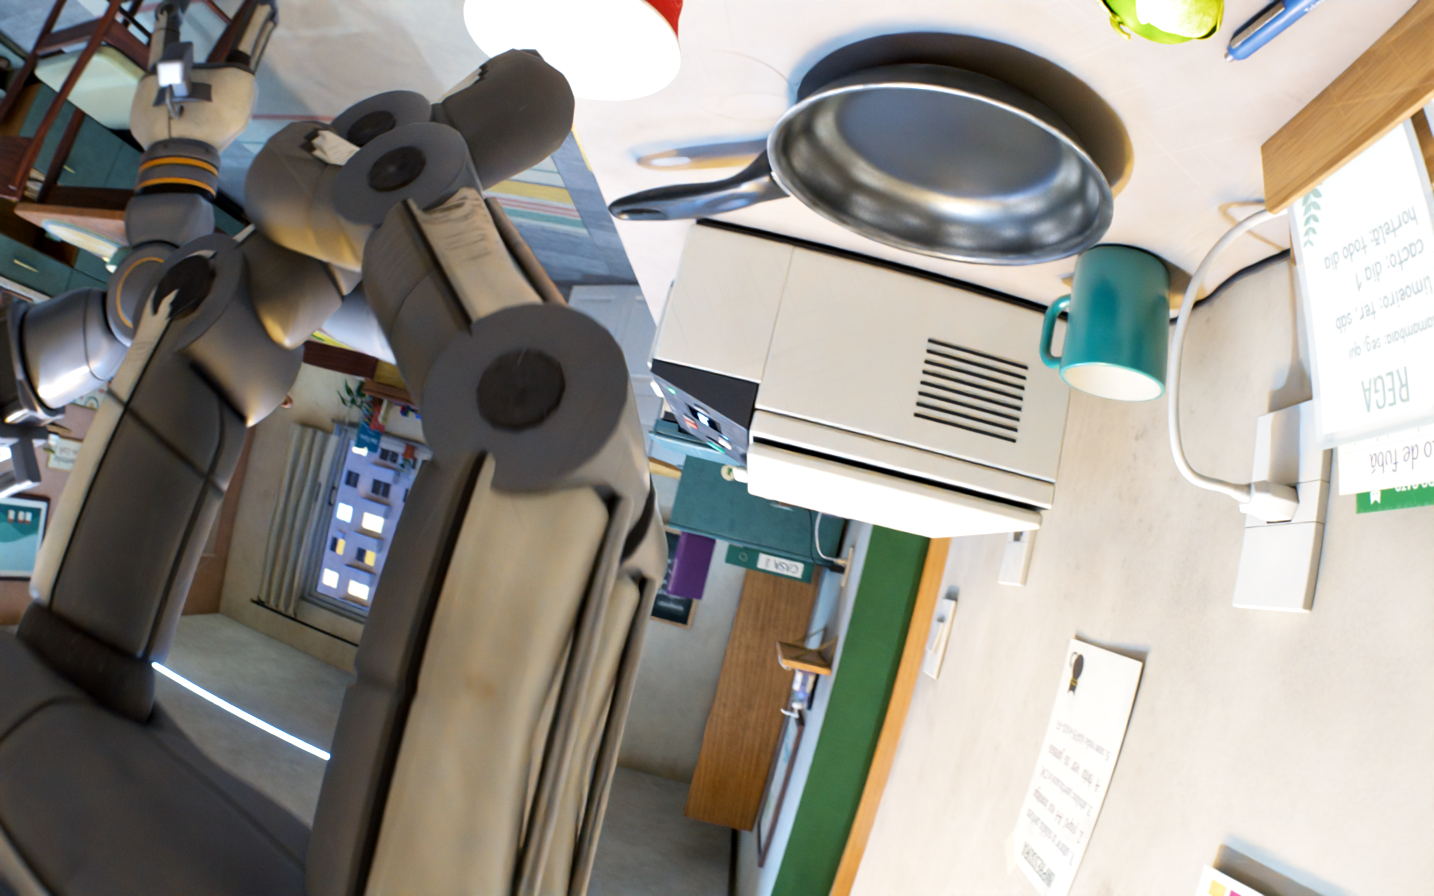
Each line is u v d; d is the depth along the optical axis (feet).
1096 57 0.999
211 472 0.268
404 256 0.225
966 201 1.590
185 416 0.254
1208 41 0.842
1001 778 2.312
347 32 5.602
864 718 6.677
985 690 2.762
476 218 0.242
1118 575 1.916
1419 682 0.695
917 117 1.333
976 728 2.726
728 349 2.072
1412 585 0.771
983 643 2.957
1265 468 1.258
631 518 0.239
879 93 1.295
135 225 1.117
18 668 0.175
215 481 0.272
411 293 0.222
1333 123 0.775
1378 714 0.770
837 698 6.712
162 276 0.273
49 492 9.299
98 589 0.216
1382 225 0.722
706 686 14.594
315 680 13.362
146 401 0.244
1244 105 0.936
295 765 9.249
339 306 0.324
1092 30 0.941
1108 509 2.091
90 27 3.201
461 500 0.184
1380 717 0.763
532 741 0.184
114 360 1.166
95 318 1.077
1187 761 1.297
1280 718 1.033
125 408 0.240
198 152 1.182
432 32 5.532
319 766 9.573
